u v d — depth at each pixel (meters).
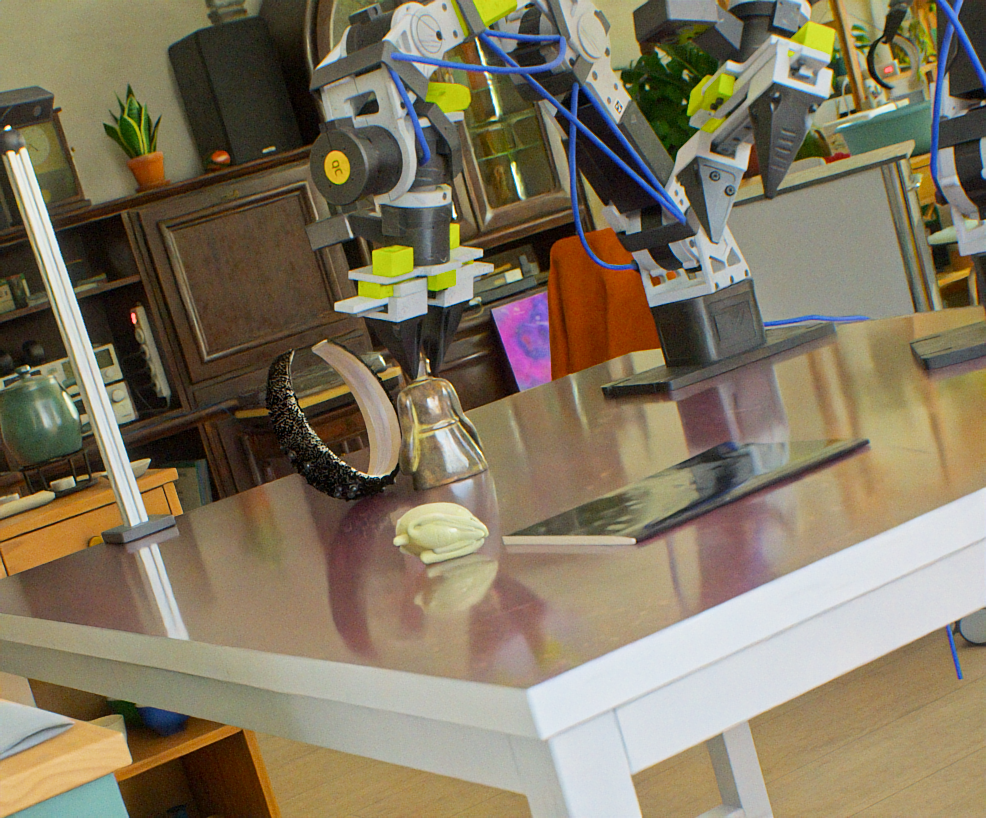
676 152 7.334
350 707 1.178
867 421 1.409
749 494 1.271
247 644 1.275
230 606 1.431
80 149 6.532
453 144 1.614
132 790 3.445
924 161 5.256
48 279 1.923
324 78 1.596
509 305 6.715
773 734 3.302
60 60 6.483
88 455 6.058
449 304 1.696
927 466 1.199
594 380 2.141
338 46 1.628
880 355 1.704
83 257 6.535
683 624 1.004
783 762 3.150
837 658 1.067
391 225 1.635
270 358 6.431
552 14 1.725
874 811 2.830
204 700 1.394
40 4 6.440
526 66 1.774
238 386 6.375
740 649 1.024
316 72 1.608
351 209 1.573
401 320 1.645
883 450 1.288
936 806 2.780
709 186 1.398
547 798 1.005
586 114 1.814
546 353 6.765
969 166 1.523
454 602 1.214
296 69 6.511
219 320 6.325
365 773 3.791
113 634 1.484
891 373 1.590
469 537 1.351
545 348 6.765
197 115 6.541
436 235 1.646
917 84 8.216
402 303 1.641
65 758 1.162
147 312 6.264
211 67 6.374
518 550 1.318
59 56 6.480
